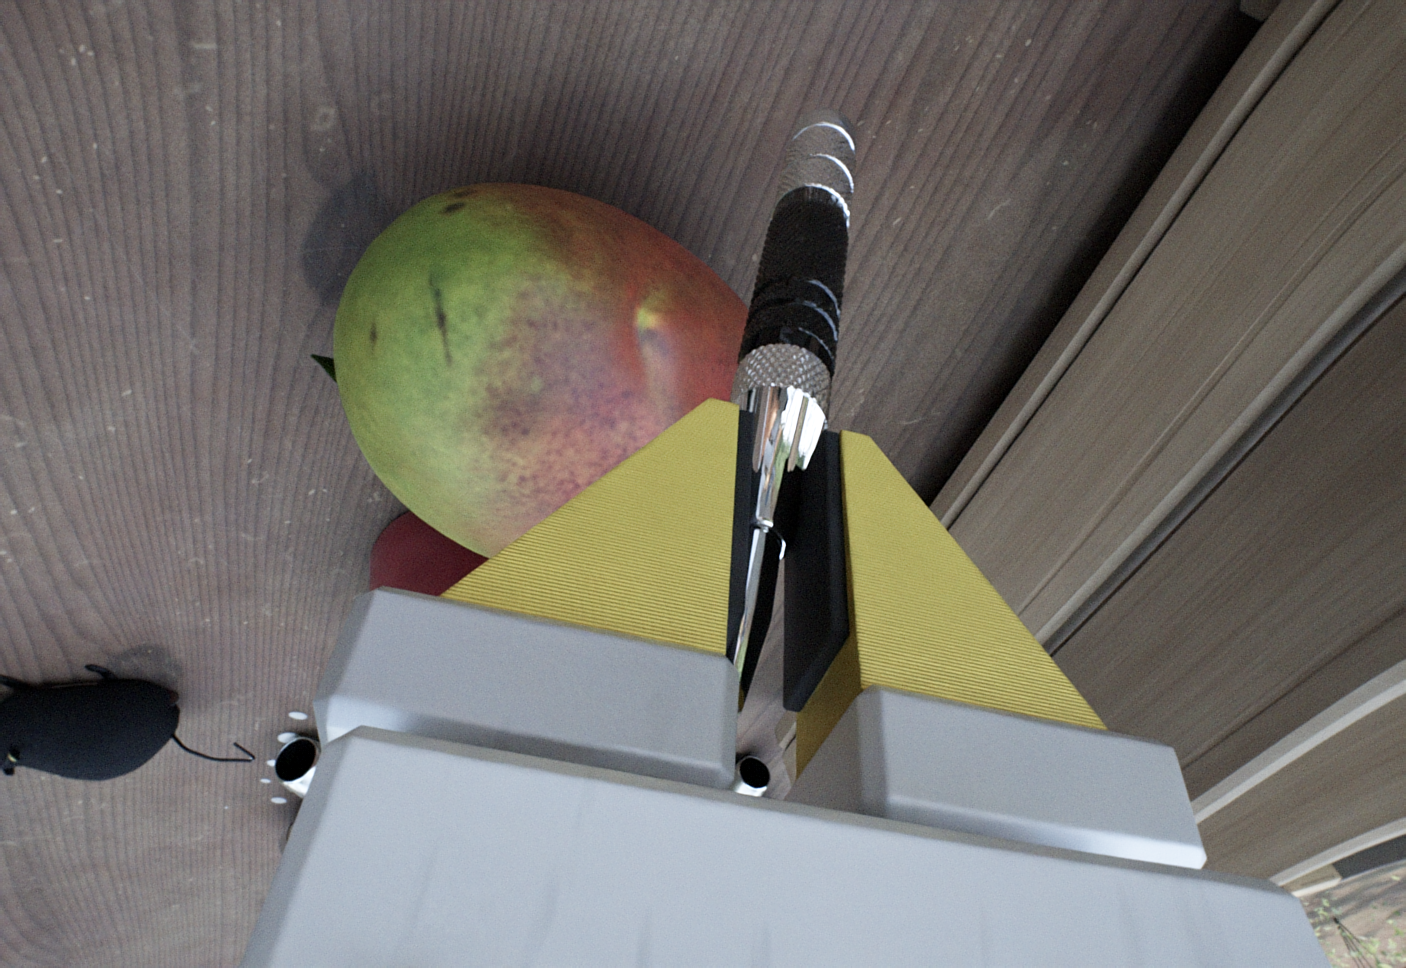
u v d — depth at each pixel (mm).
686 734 63
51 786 414
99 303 245
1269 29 249
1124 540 293
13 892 477
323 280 258
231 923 587
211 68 209
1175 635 273
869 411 362
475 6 214
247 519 320
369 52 215
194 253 241
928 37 249
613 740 62
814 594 87
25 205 222
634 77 237
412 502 212
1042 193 301
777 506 98
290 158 229
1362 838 395
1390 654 214
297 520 327
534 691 63
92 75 205
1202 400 267
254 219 239
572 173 253
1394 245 217
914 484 408
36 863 462
